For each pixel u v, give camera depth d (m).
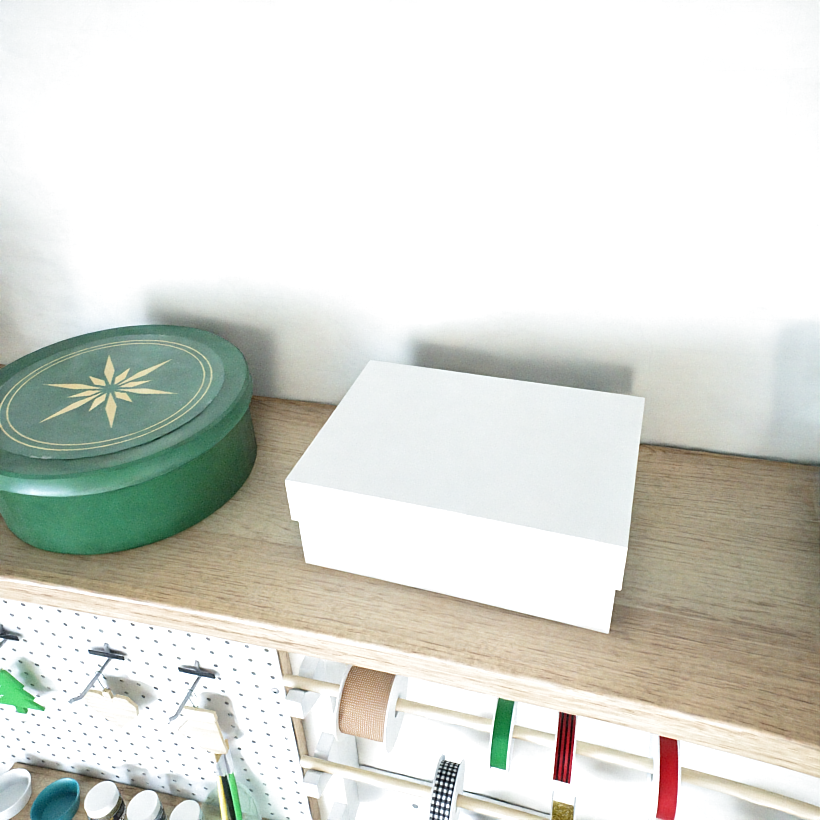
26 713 1.055
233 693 0.947
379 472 0.465
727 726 0.404
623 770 0.862
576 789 0.909
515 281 0.555
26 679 1.060
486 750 0.917
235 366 0.578
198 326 0.661
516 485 0.449
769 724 0.404
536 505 0.434
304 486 0.460
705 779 0.683
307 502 0.468
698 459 0.583
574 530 0.417
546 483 0.450
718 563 0.495
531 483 0.451
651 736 0.727
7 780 1.171
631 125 0.475
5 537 0.543
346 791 0.964
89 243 0.641
